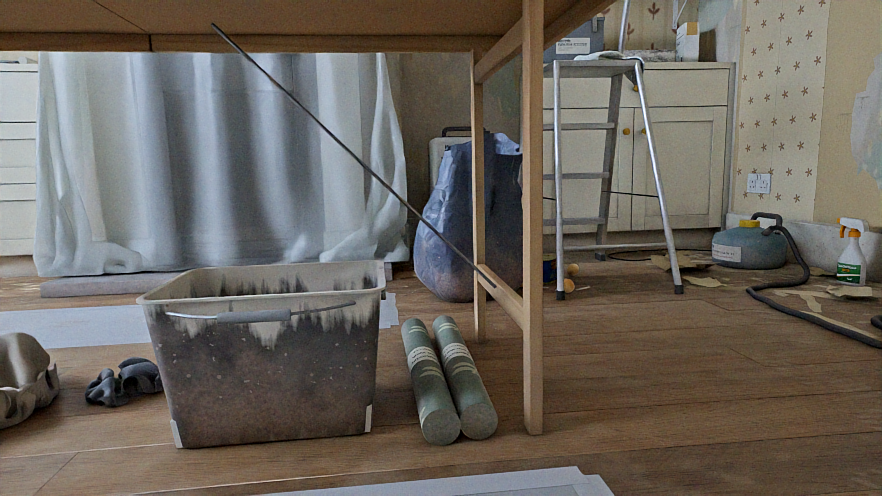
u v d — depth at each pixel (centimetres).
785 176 234.0
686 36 271.5
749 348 129.1
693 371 116.0
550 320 155.8
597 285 197.9
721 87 263.2
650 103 260.3
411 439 89.9
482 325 135.8
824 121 213.2
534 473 79.1
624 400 102.6
